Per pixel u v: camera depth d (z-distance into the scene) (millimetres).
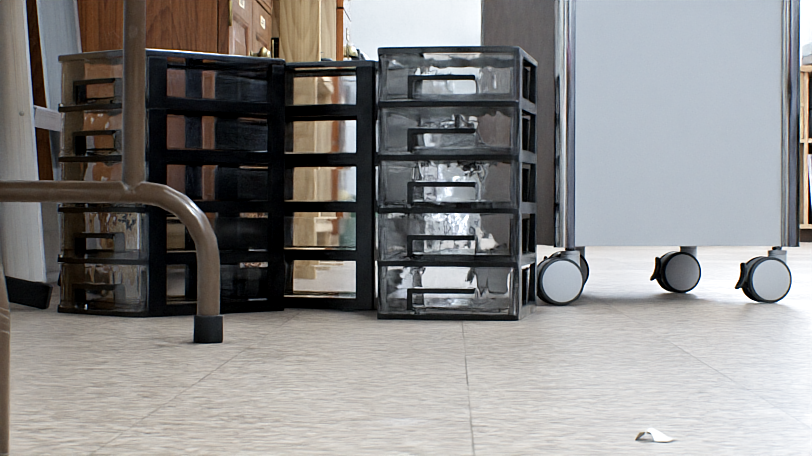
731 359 1934
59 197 2151
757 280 3077
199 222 2147
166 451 1191
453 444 1231
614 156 3022
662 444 1233
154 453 1181
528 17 3148
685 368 1824
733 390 1602
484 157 2593
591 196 3014
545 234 3060
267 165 3047
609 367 1834
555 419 1379
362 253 2856
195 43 3392
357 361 1900
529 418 1385
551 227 3030
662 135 3040
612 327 2456
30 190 2150
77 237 2730
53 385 1630
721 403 1494
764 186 3080
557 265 3001
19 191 2150
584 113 3010
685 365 1859
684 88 3048
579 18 3007
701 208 3056
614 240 3023
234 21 3548
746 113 3072
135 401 1498
